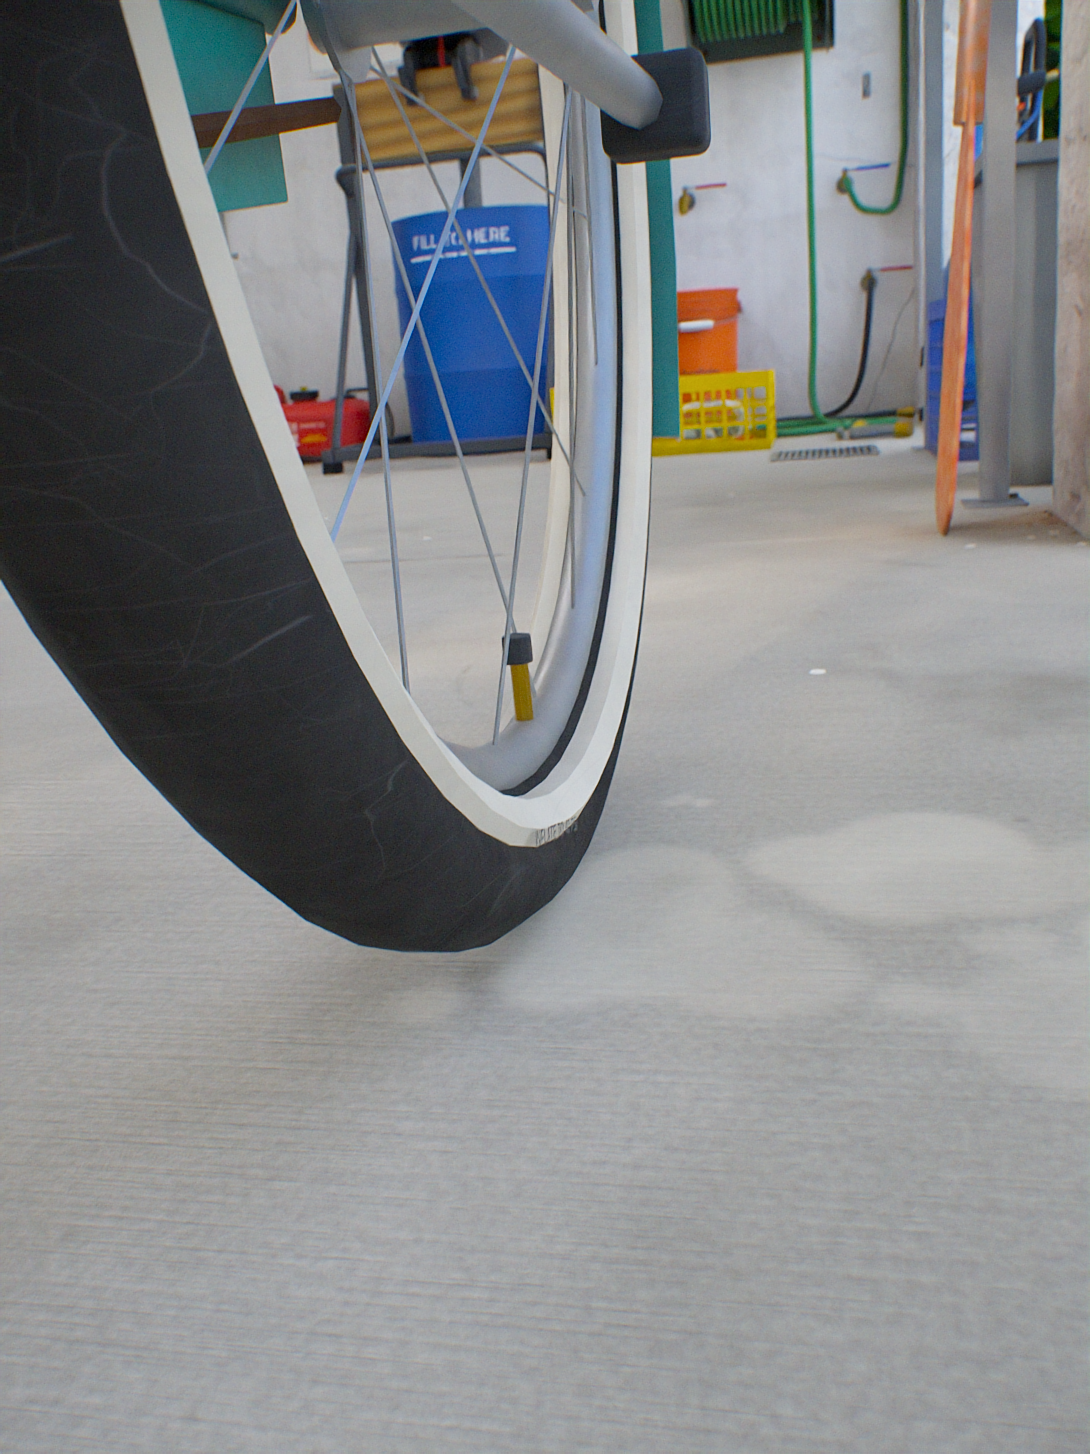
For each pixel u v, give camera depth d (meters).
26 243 0.176
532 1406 0.256
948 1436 0.241
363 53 0.466
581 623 0.600
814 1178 0.319
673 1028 0.396
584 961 0.446
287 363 3.911
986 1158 0.321
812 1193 0.313
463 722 0.767
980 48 1.209
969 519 1.431
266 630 0.228
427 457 3.407
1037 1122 0.334
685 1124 0.346
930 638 0.881
